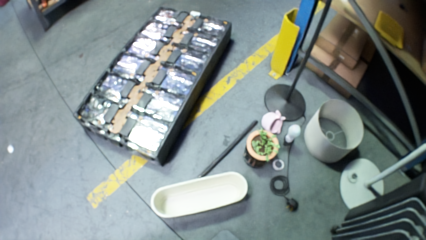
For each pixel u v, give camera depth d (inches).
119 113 45.40
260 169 45.64
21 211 39.06
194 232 39.76
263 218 40.89
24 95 54.54
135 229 39.69
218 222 40.70
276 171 45.38
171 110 45.72
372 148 47.21
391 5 43.72
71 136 48.70
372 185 41.43
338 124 50.26
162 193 39.87
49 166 44.96
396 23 38.25
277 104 51.92
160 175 45.02
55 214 39.82
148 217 40.95
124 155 46.88
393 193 25.22
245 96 53.87
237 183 42.15
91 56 60.54
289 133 43.07
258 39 63.25
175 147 47.89
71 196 42.07
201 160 46.60
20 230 36.76
